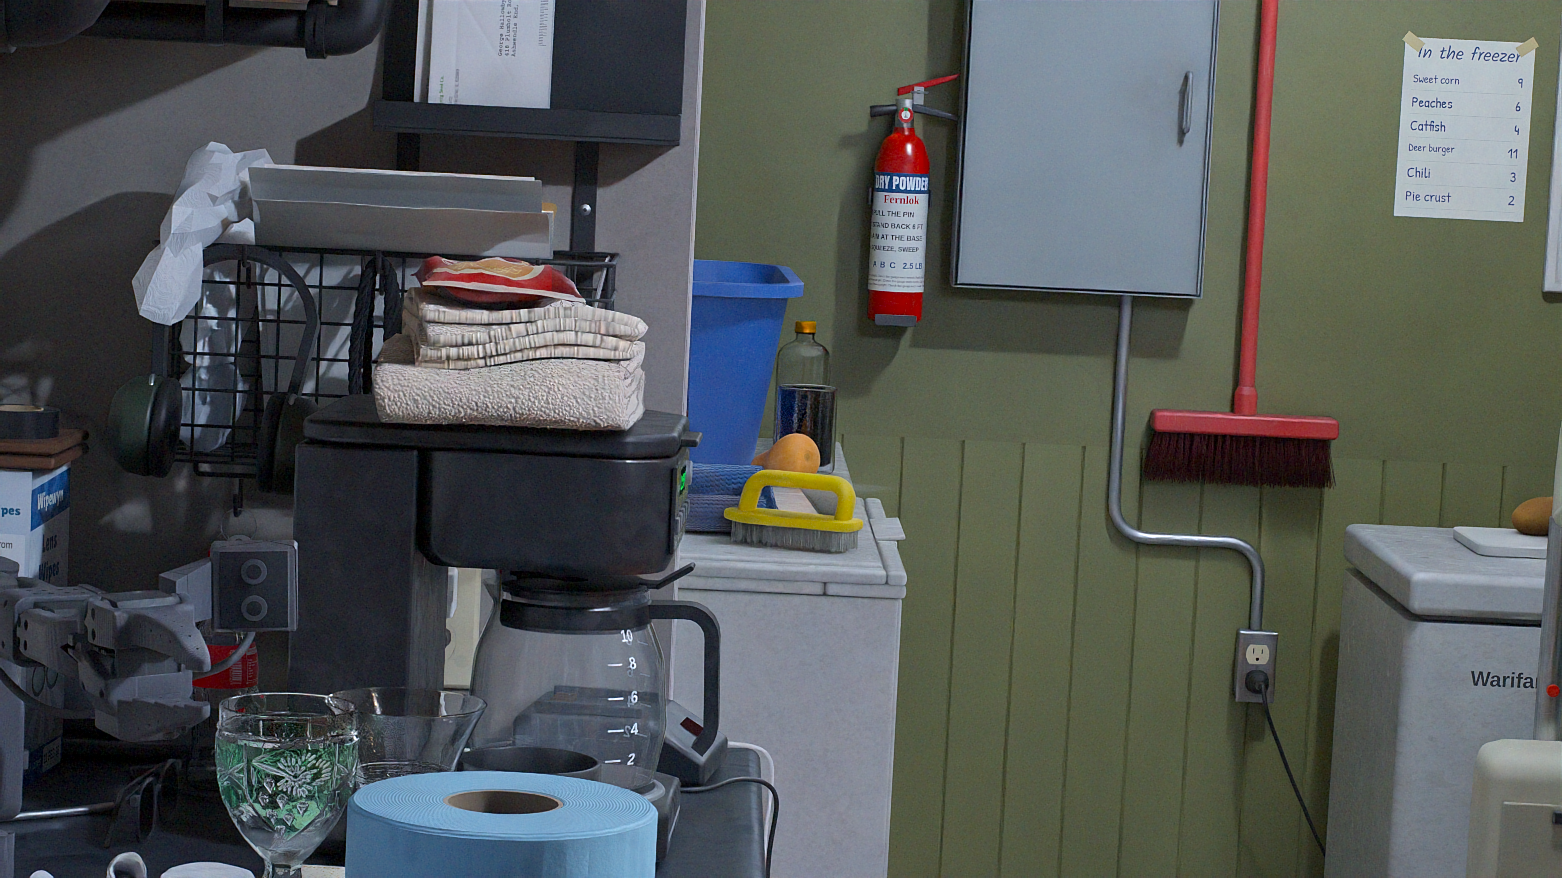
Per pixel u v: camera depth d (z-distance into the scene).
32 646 1.745
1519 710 4.677
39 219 2.830
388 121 2.754
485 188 2.654
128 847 2.422
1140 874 5.343
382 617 2.391
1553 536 4.556
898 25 5.210
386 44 2.814
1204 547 5.294
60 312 2.838
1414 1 5.216
